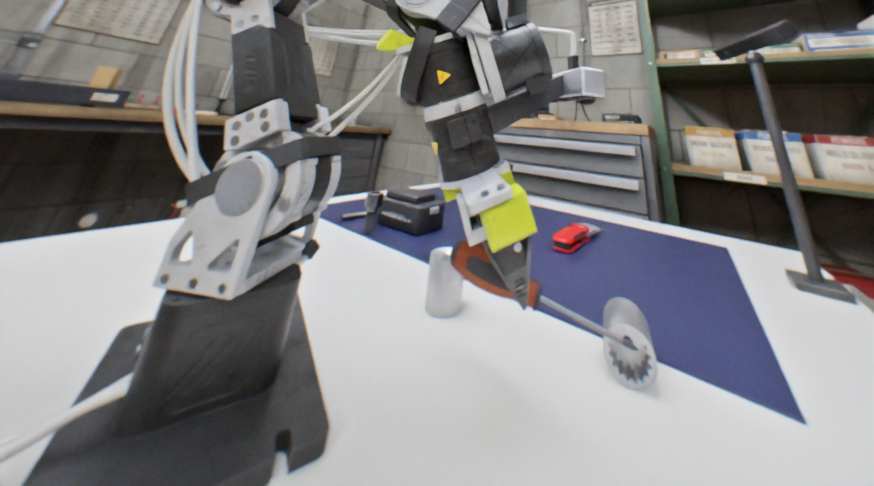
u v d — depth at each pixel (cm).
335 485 15.3
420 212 51.2
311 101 28.6
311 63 31.2
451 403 20.4
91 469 14.3
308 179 22.6
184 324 17.7
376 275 36.7
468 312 30.8
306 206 22.8
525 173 107.5
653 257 49.6
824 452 19.2
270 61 25.5
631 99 155.8
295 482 15.3
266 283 20.9
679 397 22.5
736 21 143.4
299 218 22.3
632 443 18.7
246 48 26.2
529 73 24.3
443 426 18.8
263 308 19.9
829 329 33.3
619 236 59.3
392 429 18.3
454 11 24.3
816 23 127.9
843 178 86.0
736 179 91.2
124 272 32.8
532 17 207.4
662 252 52.3
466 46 26.4
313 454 16.3
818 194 109.8
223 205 20.5
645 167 90.7
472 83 24.9
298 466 15.8
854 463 18.6
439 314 29.5
